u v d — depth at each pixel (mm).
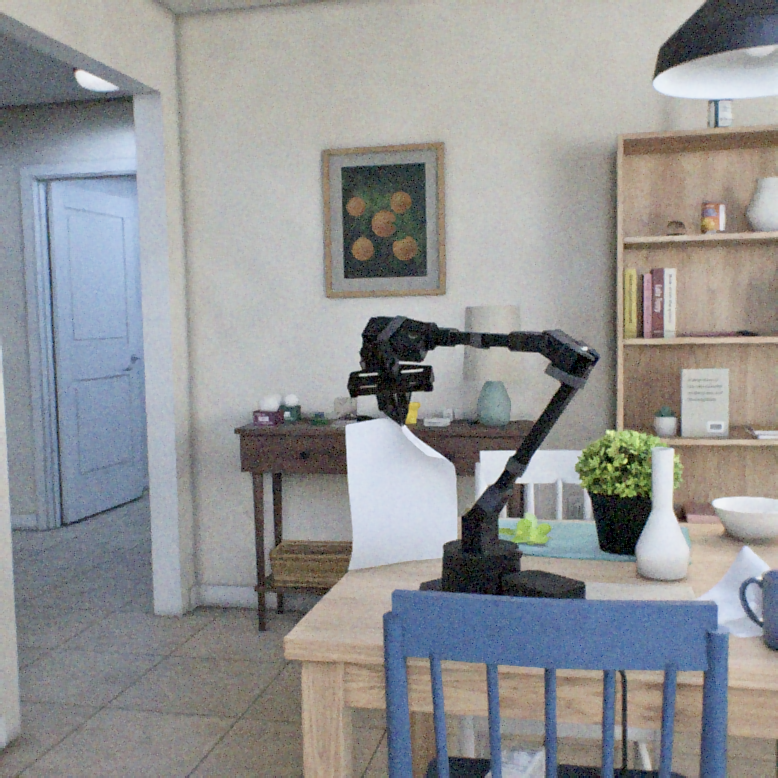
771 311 3419
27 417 5512
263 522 3642
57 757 2643
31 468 5534
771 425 3324
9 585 2750
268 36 3758
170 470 3831
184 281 3906
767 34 1388
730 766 2513
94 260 5929
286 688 3097
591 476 1770
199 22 3816
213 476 3965
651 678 1243
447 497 1756
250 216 3836
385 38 3656
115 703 3007
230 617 3847
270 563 3940
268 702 2988
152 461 3845
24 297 5453
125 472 6285
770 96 3372
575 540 1897
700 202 3442
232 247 3863
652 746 2635
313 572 3596
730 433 3331
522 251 3607
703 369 3245
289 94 3758
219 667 3297
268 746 2681
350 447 1665
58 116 5313
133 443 6384
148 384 3821
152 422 3831
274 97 3773
